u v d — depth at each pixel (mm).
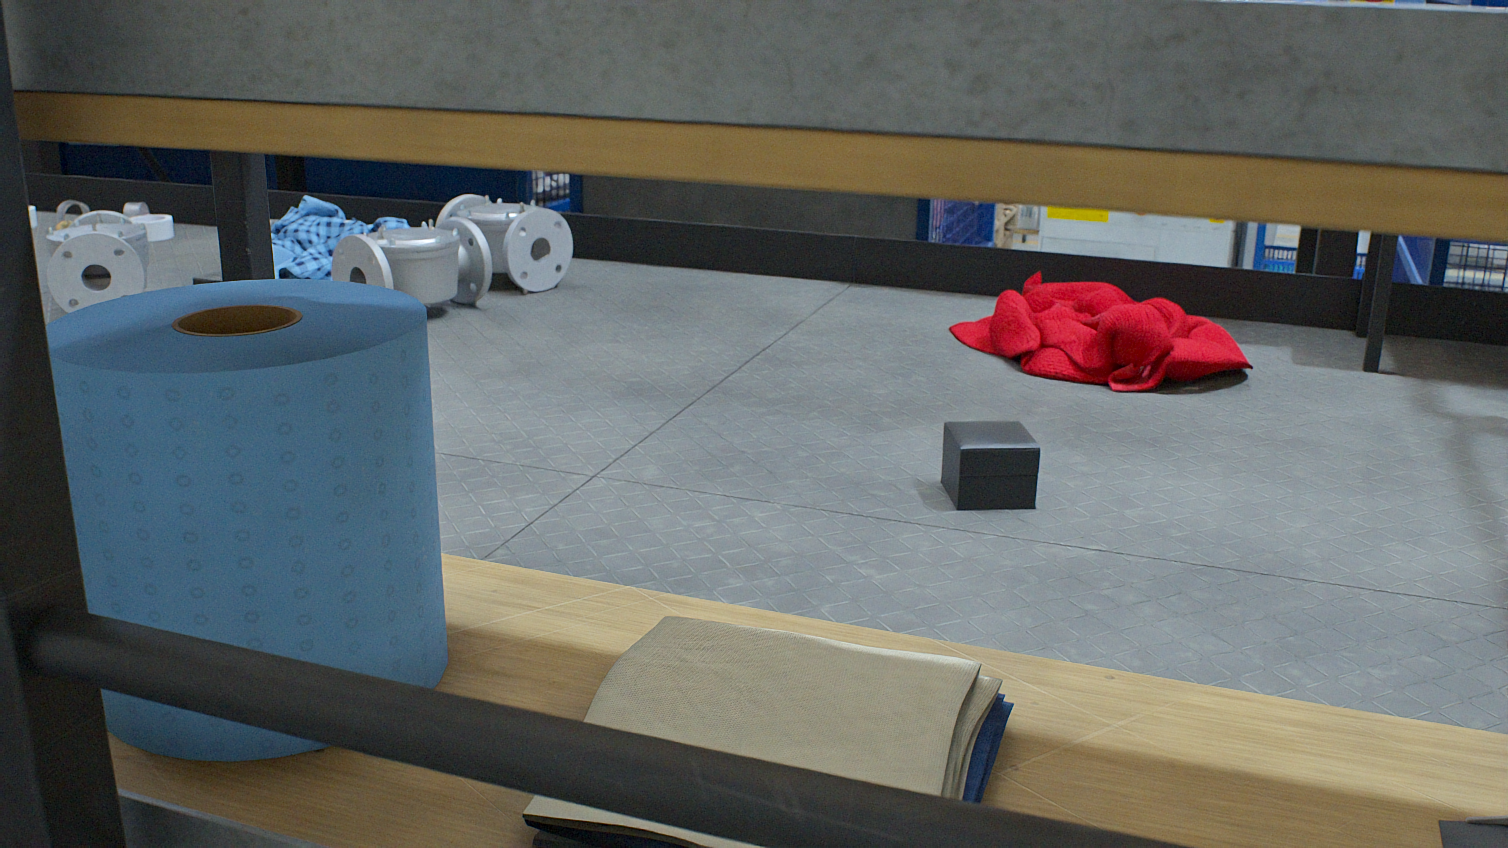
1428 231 355
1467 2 3512
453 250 2546
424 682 757
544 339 2454
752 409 2091
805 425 2023
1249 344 2486
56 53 491
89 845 548
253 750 695
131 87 484
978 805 405
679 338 2471
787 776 419
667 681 721
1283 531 1666
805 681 724
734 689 716
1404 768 701
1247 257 7738
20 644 504
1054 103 378
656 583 1509
